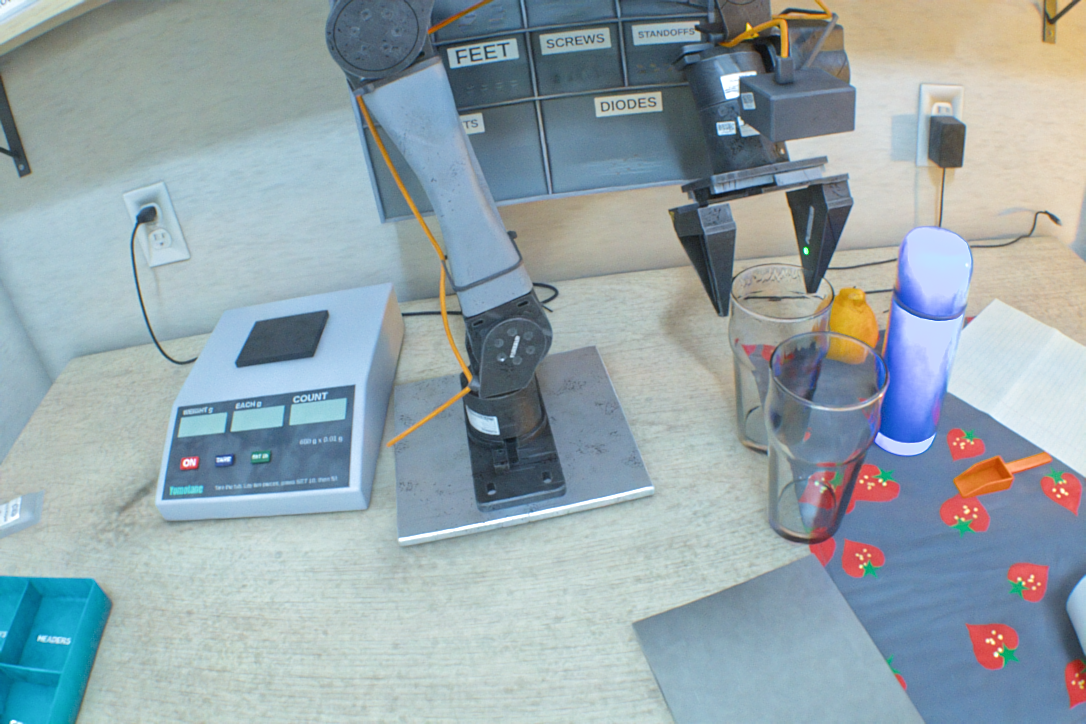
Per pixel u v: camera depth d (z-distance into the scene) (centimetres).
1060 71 69.8
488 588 53.6
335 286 90.0
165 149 77.1
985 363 64.9
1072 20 65.0
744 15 44.8
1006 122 75.4
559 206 84.3
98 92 71.4
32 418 82.3
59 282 87.2
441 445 65.7
